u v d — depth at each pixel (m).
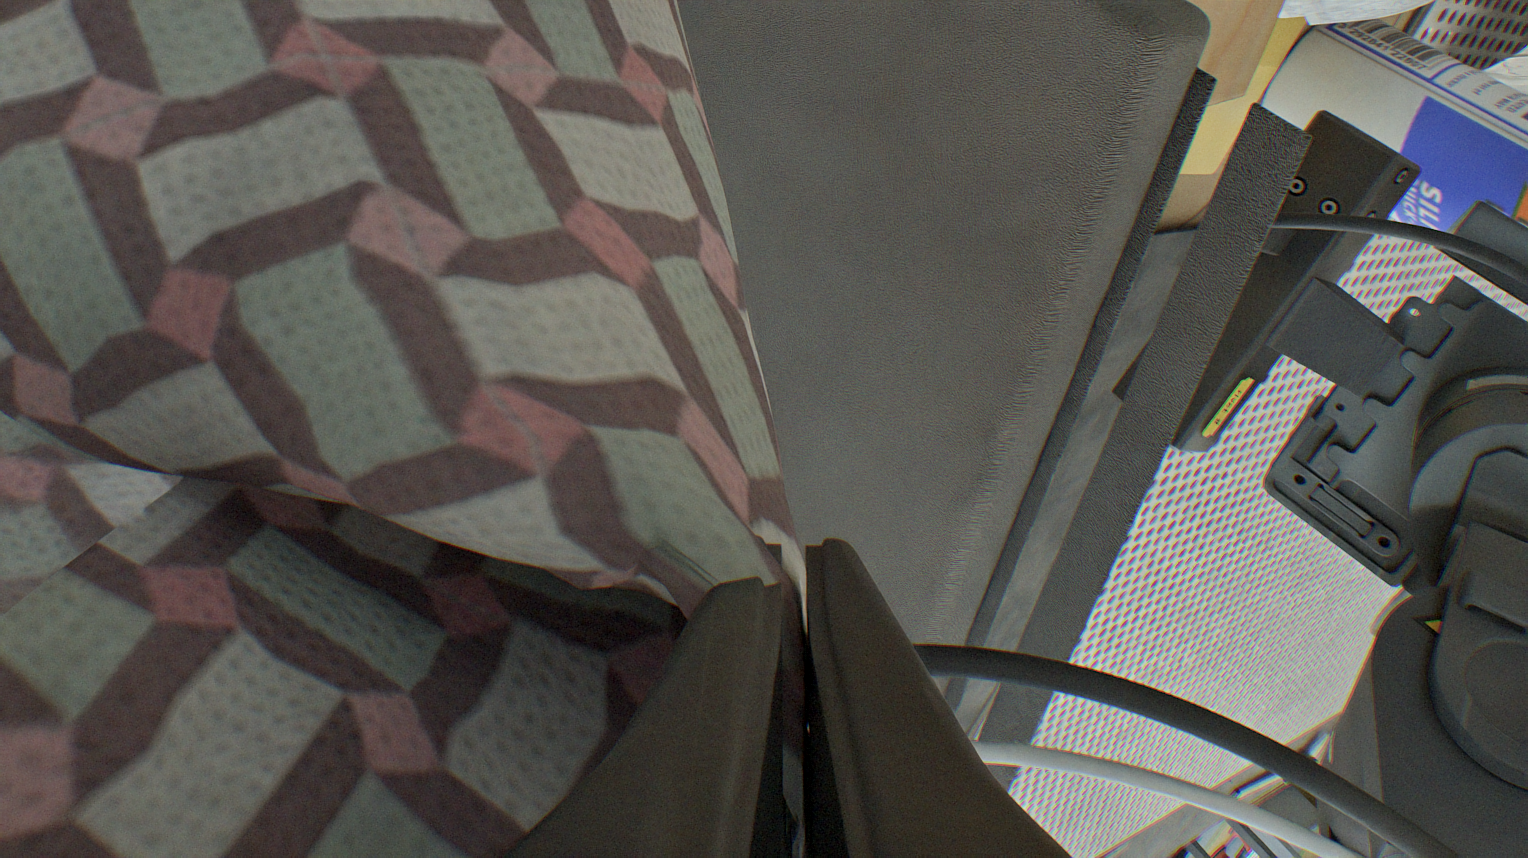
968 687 0.884
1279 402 0.953
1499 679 0.296
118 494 0.121
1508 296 1.153
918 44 0.255
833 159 0.282
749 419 0.096
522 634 0.098
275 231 0.090
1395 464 0.444
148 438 0.094
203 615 0.086
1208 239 0.227
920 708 0.063
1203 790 0.230
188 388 0.089
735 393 0.097
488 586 0.103
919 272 0.266
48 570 0.111
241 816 0.077
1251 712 1.404
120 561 0.088
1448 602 0.309
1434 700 0.298
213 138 0.094
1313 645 1.408
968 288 0.255
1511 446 0.345
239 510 0.100
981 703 0.923
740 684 0.066
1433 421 0.399
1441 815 0.283
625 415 0.085
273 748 0.081
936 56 0.252
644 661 0.097
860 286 0.281
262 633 0.087
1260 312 0.455
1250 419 0.936
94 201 0.093
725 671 0.067
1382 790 0.288
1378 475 0.447
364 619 0.093
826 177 0.285
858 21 0.268
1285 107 0.695
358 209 0.091
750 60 0.300
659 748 0.060
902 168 0.265
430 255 0.089
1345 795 0.227
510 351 0.086
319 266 0.088
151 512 0.094
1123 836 1.356
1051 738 1.049
